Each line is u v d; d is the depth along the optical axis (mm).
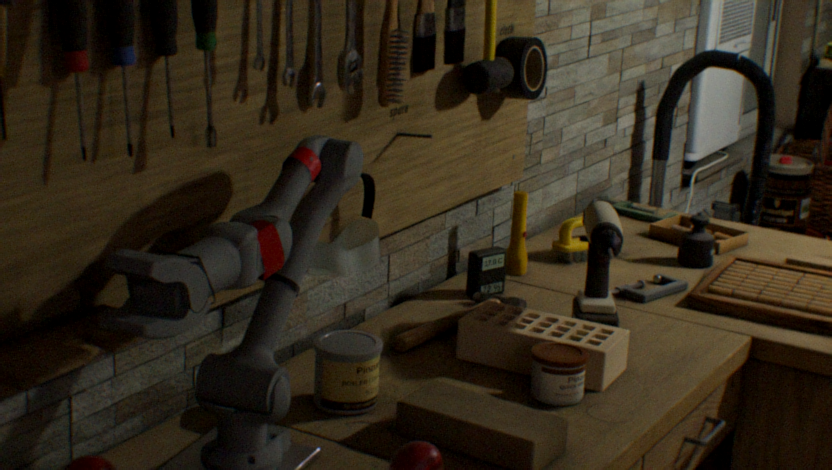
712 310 2665
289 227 1894
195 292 1675
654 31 3507
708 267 2922
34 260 1754
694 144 3868
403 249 2626
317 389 2140
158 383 2075
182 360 2113
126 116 1775
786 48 4677
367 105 2352
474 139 2703
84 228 1821
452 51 2463
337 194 2036
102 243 1856
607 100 3333
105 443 1993
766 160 3402
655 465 2267
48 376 1664
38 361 1679
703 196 4074
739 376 2594
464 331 2350
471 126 2682
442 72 2549
